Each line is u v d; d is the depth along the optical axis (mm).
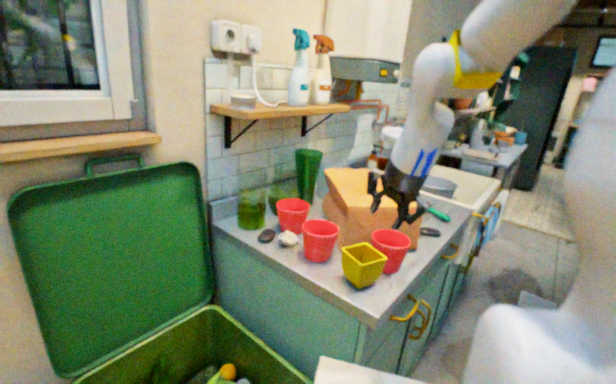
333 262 940
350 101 1552
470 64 410
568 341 270
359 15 1217
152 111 887
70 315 789
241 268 1056
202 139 1019
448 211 1377
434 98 432
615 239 222
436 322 1687
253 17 1040
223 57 996
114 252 853
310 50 1298
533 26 301
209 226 1140
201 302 1102
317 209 1293
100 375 844
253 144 1184
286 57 1205
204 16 909
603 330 263
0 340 730
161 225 949
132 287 905
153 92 861
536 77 4423
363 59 1260
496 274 2590
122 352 892
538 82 4420
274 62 1166
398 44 1336
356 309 773
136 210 885
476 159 2663
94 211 801
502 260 2811
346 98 1582
